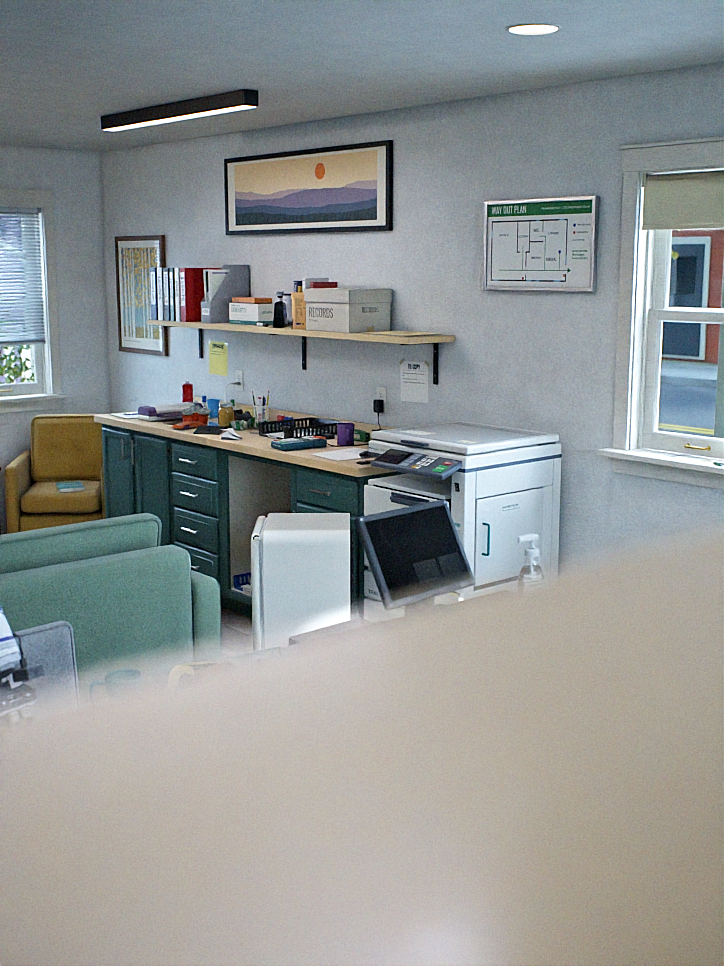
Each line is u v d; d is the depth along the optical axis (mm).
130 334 7382
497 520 4556
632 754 143
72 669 2826
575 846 120
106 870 115
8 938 104
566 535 4894
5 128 6157
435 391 5386
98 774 137
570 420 4806
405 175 5368
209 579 4326
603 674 171
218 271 6262
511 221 4894
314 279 5756
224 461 5737
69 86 4695
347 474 4960
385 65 4186
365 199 5565
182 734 149
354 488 4976
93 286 7535
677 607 204
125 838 122
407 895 111
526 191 4839
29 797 131
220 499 5804
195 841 121
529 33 3565
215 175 6509
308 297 5565
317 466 5110
